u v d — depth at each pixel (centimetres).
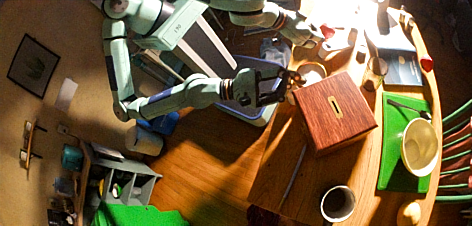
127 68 48.7
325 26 44.6
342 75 31.3
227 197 119.5
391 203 24.0
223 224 111.7
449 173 17.3
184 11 47.4
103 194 102.6
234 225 108.0
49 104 78.5
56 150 87.6
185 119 170.6
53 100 82.0
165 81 187.6
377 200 26.7
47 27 56.2
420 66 28.0
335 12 51.0
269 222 93.4
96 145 112.1
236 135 136.6
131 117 53.6
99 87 123.9
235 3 27.3
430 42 64.9
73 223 74.5
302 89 34.8
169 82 192.1
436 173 17.1
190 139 157.4
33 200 51.5
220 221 113.7
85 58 103.4
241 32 184.6
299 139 43.2
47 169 76.2
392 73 33.5
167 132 166.9
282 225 93.9
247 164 123.0
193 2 48.1
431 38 63.6
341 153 36.4
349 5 49.7
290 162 42.0
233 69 125.5
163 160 164.4
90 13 91.4
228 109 117.8
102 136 134.3
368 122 25.4
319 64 44.5
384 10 37.3
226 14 218.1
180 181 144.6
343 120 28.3
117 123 148.6
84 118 114.4
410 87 29.7
